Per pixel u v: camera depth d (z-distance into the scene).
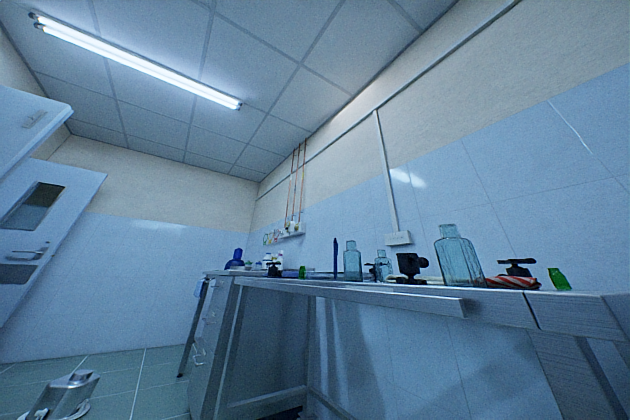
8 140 1.058
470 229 0.734
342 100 1.803
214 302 1.258
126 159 2.560
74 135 2.384
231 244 2.789
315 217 1.627
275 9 1.204
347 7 1.185
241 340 1.030
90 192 2.012
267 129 2.190
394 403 0.748
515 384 0.536
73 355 1.736
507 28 0.866
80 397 1.031
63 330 1.764
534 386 0.510
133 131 2.292
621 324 0.168
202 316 2.300
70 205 1.896
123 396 1.197
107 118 2.110
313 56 1.453
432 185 0.907
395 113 1.263
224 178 3.145
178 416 1.046
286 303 1.222
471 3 1.065
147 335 2.014
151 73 1.556
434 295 0.279
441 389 0.654
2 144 1.040
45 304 1.772
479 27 0.951
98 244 2.103
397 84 1.340
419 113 1.107
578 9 0.689
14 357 1.589
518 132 0.712
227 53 1.452
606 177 0.526
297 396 1.055
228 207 2.986
